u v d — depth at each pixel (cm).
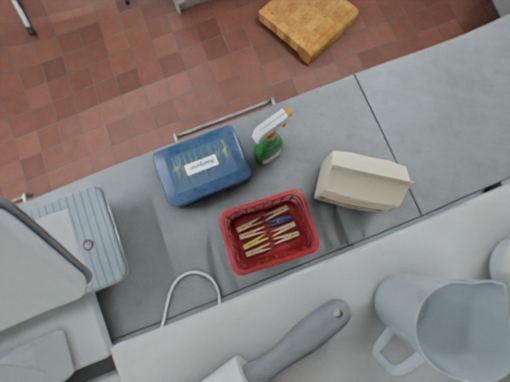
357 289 32.4
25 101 187.2
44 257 46.1
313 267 33.1
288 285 32.5
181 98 185.6
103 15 196.0
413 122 85.2
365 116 85.7
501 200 33.6
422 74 87.5
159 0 197.0
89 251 70.4
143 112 184.5
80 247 70.5
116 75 188.8
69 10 196.9
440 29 190.8
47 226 71.3
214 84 186.7
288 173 83.4
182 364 31.4
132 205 82.7
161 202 82.7
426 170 83.0
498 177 82.4
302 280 32.6
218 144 77.6
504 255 30.1
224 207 82.2
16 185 178.6
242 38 191.4
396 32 190.7
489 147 83.8
